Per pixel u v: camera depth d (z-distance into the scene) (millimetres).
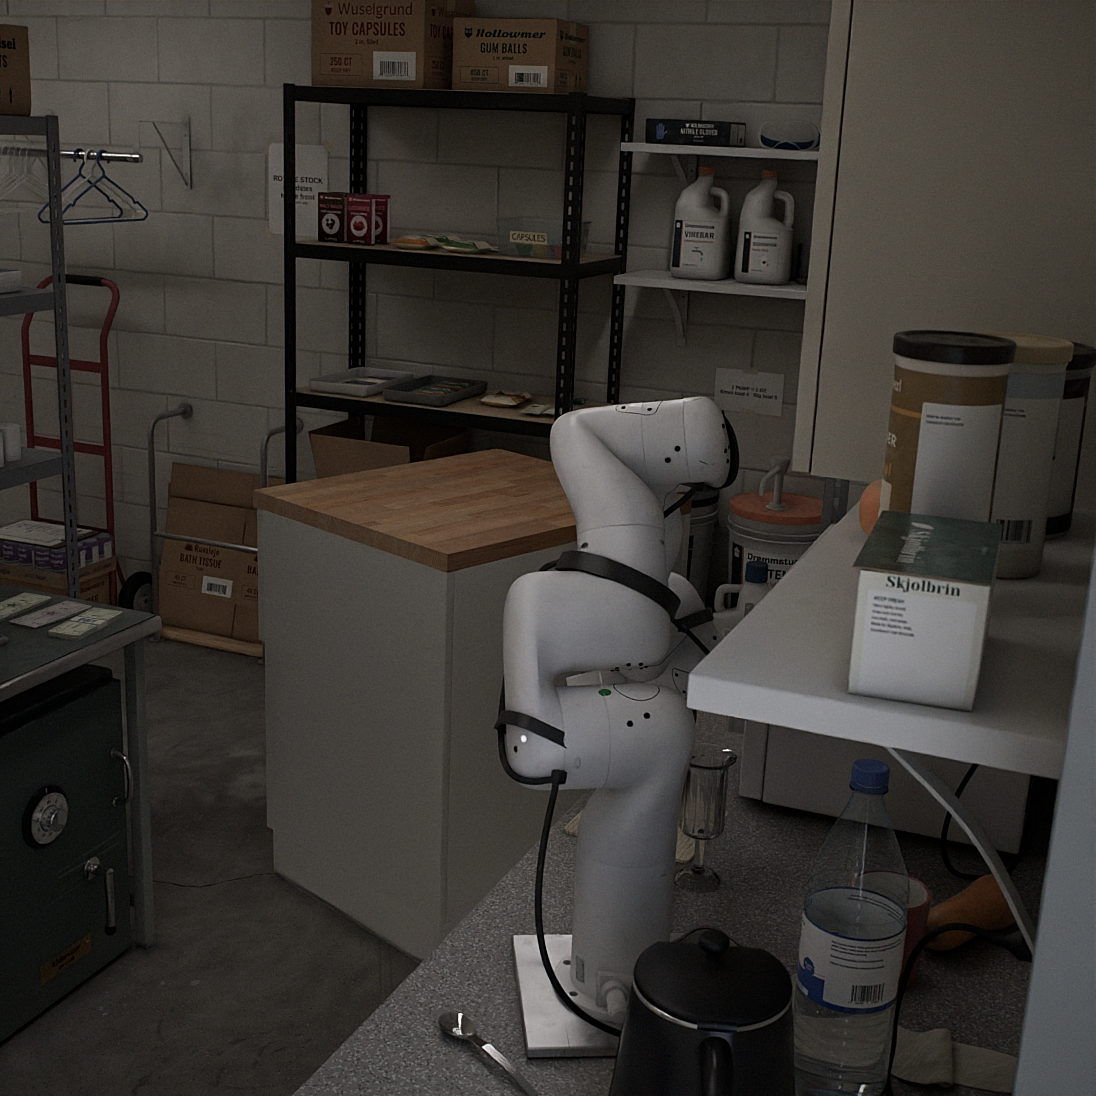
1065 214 1264
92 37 4753
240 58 4554
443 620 2882
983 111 1271
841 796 1802
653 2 4006
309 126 4514
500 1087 1294
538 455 4464
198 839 3623
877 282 1340
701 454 1423
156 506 5094
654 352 4239
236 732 4265
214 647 4916
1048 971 706
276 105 4542
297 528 3173
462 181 4354
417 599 2927
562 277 3867
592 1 4072
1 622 2853
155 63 4681
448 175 4367
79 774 2876
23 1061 2744
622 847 1343
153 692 4534
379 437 4619
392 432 4602
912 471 953
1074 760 678
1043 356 1011
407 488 3340
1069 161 1253
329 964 3109
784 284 3904
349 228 4180
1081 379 1143
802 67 3889
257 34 4511
